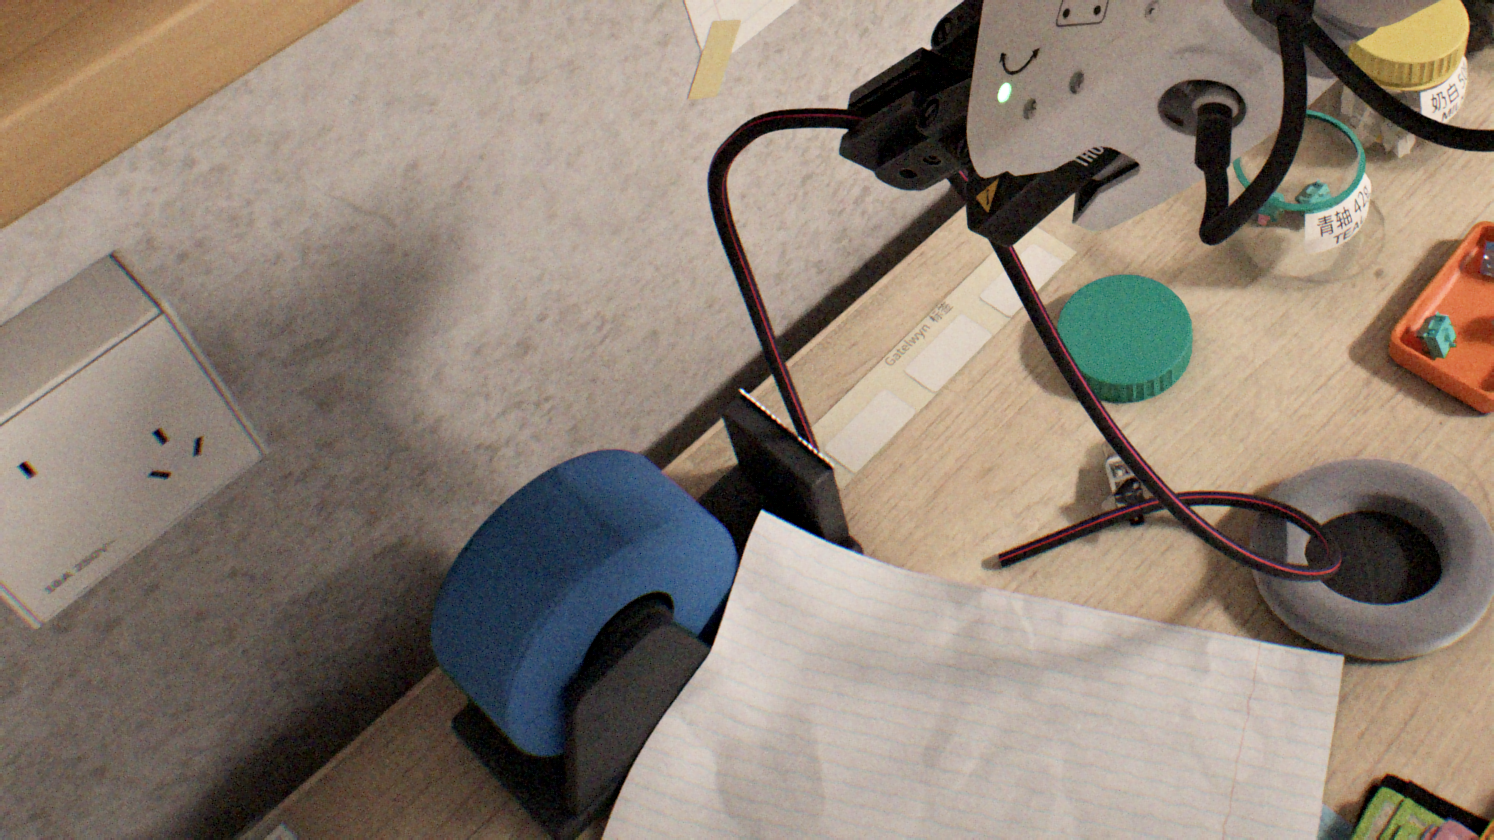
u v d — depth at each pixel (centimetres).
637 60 67.6
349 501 65.7
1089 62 41.8
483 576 59.3
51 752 59.3
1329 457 74.7
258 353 58.9
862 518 73.2
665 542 61.4
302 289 59.2
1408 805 62.6
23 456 49.3
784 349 85.2
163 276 54.4
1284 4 37.9
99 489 52.0
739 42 71.9
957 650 68.7
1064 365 58.2
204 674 63.6
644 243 72.9
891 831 63.5
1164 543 72.0
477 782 65.3
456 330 66.3
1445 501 70.8
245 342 58.3
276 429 61.1
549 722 60.7
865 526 72.9
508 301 67.9
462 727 65.7
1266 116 41.5
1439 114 83.7
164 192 53.1
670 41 68.6
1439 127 40.0
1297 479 71.9
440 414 67.6
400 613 71.1
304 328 60.1
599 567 58.9
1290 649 68.0
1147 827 63.4
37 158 31.7
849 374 78.4
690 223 74.8
